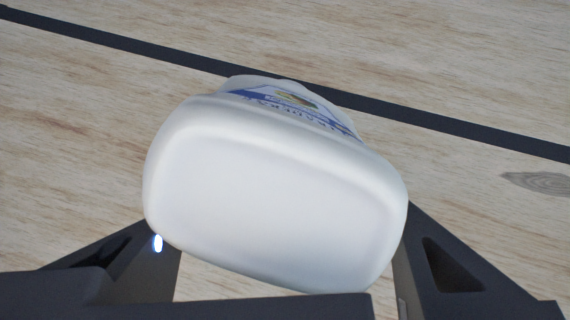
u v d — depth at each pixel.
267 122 0.100
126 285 0.098
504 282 0.104
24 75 0.546
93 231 0.458
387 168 0.110
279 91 0.175
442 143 0.471
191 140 0.096
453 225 0.435
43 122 0.517
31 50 0.562
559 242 0.421
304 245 0.105
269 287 0.423
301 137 0.100
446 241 0.115
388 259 0.105
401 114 0.488
